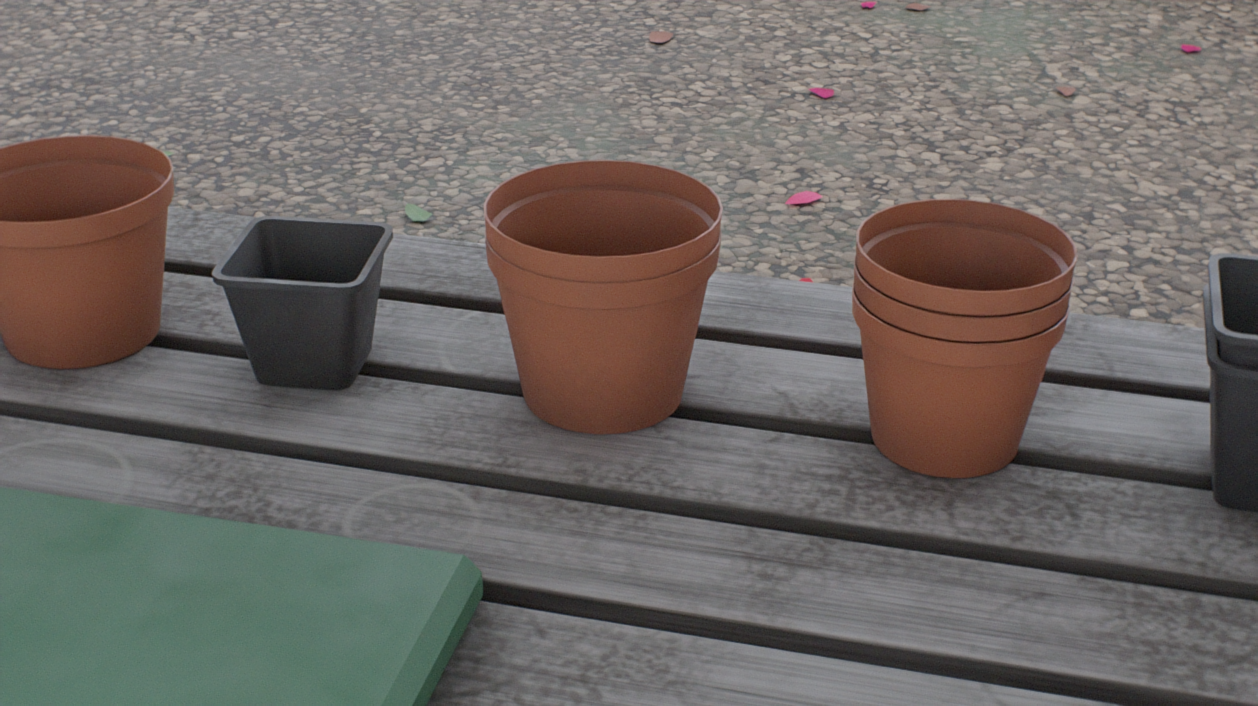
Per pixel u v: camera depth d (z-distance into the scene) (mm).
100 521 789
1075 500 859
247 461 885
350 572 756
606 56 2170
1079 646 760
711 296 1048
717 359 981
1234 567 811
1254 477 837
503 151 1901
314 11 2317
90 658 705
